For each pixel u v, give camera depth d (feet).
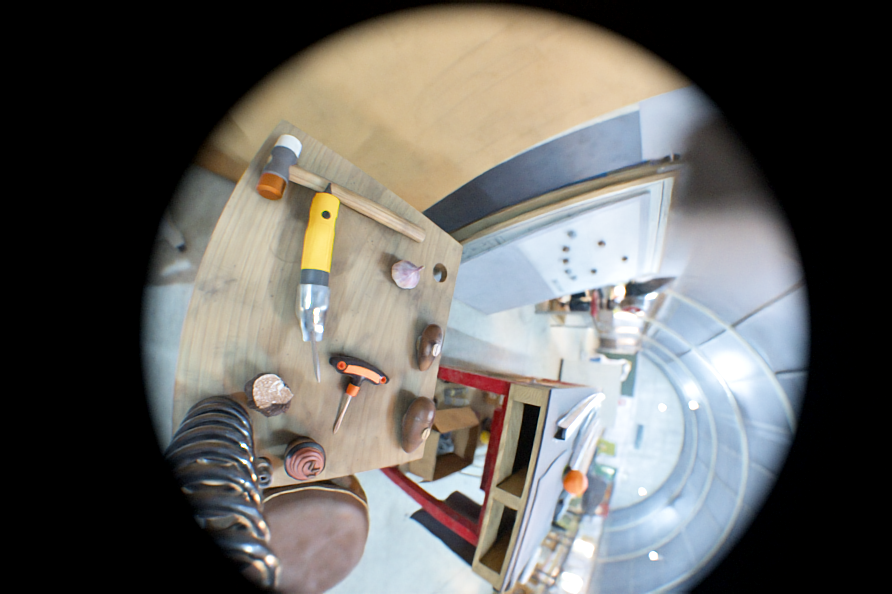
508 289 5.013
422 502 2.564
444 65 1.155
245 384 0.719
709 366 14.509
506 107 1.520
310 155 0.814
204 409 0.509
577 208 2.797
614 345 31.655
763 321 6.780
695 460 22.169
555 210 2.894
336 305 1.056
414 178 2.287
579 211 2.848
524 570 5.581
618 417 36.735
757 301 6.543
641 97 1.214
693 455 22.632
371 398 1.253
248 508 0.286
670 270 3.997
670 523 19.030
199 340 0.566
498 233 3.519
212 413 0.487
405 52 1.024
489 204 3.064
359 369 1.089
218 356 0.629
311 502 1.072
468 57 1.101
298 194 0.818
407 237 1.378
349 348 1.131
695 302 10.762
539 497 1.826
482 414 5.108
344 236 1.046
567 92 1.327
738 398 12.185
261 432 0.763
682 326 15.378
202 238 1.603
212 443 0.364
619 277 4.391
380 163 2.036
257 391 0.676
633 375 24.184
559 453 2.322
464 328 5.806
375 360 1.267
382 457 1.317
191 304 0.534
